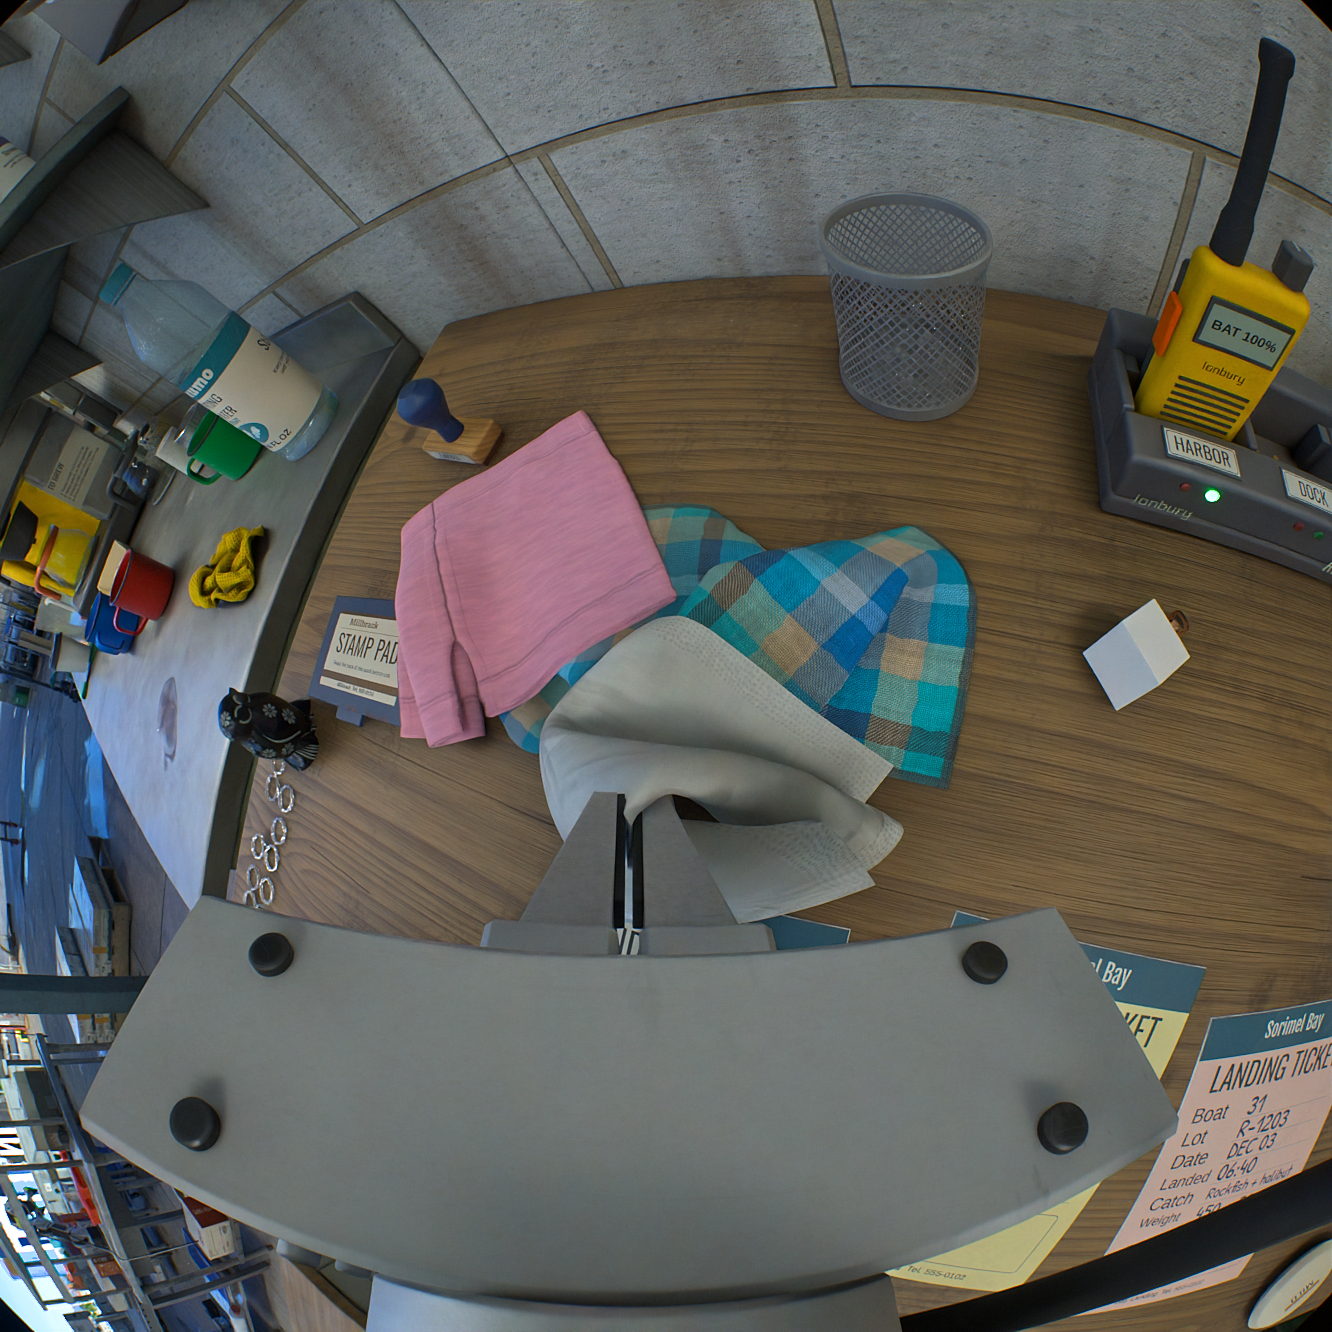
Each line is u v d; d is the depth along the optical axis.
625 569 0.278
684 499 0.295
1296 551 0.144
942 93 0.154
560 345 0.376
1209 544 0.183
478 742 0.299
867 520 0.255
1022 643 0.213
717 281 0.341
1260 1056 0.104
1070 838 0.184
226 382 0.366
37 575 0.643
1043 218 0.199
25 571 0.790
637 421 0.324
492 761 0.293
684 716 0.233
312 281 0.407
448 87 0.202
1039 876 0.185
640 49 0.173
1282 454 0.153
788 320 0.308
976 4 0.093
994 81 0.133
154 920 1.894
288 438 0.455
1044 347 0.241
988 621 0.222
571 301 0.392
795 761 0.227
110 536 0.738
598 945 0.077
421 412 0.313
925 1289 0.128
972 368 0.252
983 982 0.052
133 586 0.510
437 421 0.330
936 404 0.254
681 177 0.264
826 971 0.056
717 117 0.213
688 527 0.275
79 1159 0.507
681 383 0.321
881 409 0.262
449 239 0.349
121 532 0.761
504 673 0.292
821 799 0.149
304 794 0.346
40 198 0.115
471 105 0.219
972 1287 0.118
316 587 0.405
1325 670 0.139
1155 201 0.144
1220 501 0.154
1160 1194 0.099
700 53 0.171
